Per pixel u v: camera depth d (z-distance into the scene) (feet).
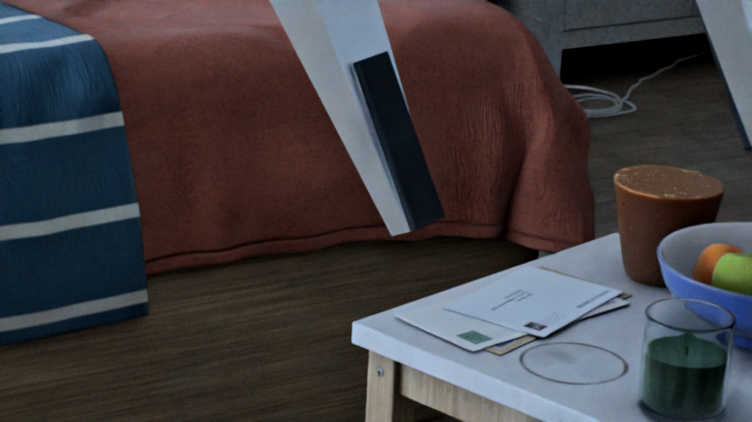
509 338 6.573
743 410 6.169
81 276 8.939
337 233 9.625
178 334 9.432
